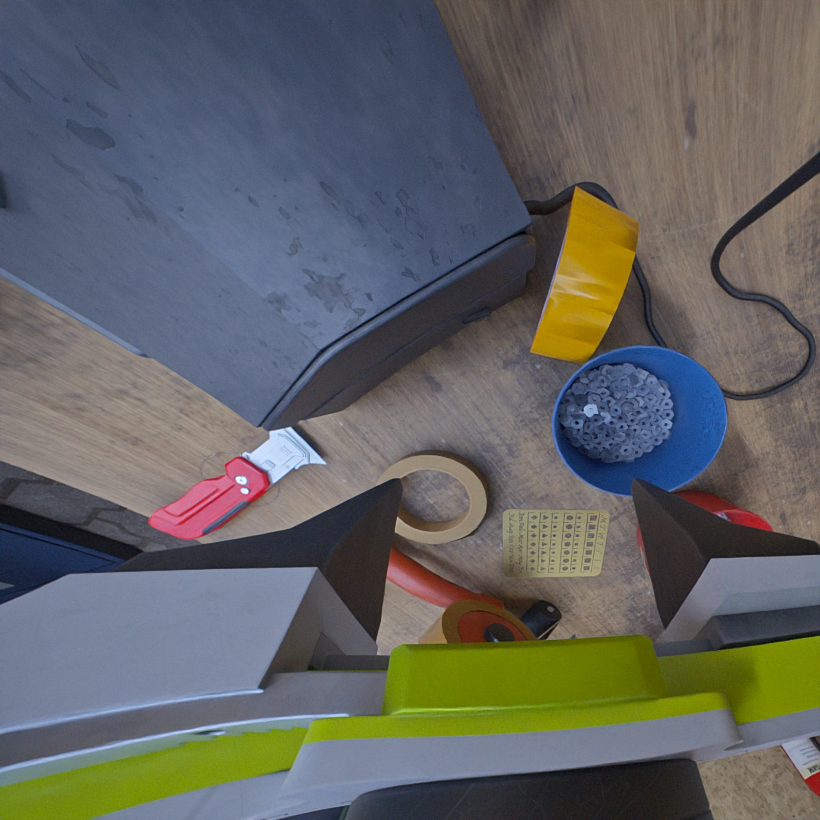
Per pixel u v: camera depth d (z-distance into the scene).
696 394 0.282
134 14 0.109
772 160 0.238
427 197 0.131
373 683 0.050
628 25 0.203
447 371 0.280
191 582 0.057
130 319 0.150
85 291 0.146
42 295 0.158
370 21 0.117
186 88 0.113
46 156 0.118
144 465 0.272
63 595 0.054
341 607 0.073
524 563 0.405
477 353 0.276
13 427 0.252
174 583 0.057
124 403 0.249
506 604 0.435
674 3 0.204
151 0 0.109
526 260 0.171
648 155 0.224
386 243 0.133
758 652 0.074
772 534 0.096
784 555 0.088
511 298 0.238
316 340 0.141
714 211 0.245
